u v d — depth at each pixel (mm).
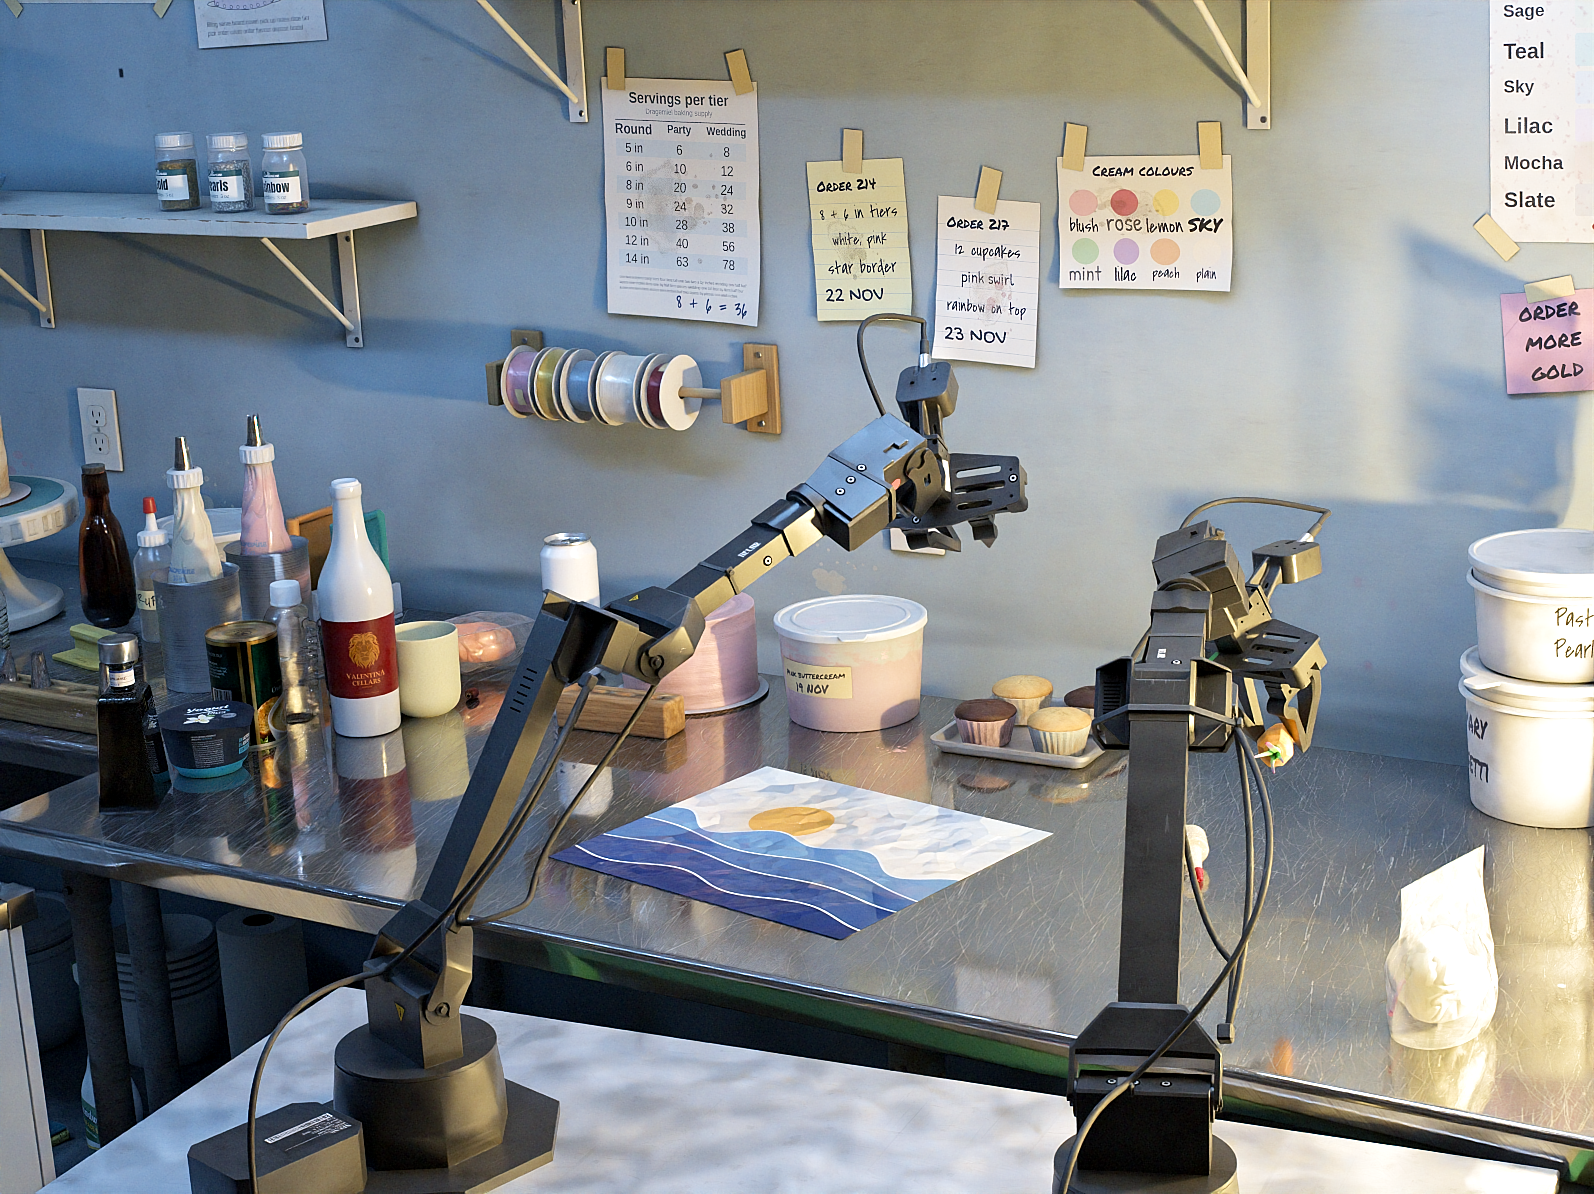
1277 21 2748
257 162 3510
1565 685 2521
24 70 3689
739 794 2759
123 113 3612
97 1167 2071
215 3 3475
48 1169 2791
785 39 3053
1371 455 2812
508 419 3399
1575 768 2533
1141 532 2975
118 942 3725
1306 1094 2061
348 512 2955
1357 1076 2067
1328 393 2820
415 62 3335
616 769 2857
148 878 2687
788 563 3231
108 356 3741
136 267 3670
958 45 2942
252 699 2971
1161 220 2865
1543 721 2525
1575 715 2510
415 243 3406
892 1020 2249
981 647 3119
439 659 3040
